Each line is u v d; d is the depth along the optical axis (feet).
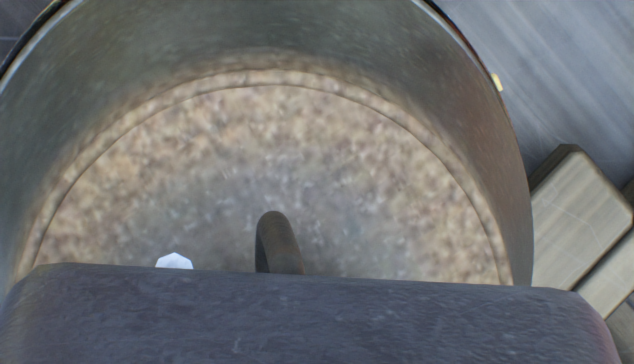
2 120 0.588
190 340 0.227
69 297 0.237
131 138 0.515
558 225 1.124
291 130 0.521
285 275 0.251
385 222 0.532
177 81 0.523
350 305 0.241
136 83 0.532
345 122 0.522
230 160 0.521
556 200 1.119
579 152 1.121
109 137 0.513
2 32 1.128
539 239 1.124
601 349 0.234
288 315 0.236
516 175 0.609
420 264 0.536
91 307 0.235
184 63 0.531
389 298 0.244
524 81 1.180
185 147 0.518
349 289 0.246
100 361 0.220
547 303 0.245
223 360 0.222
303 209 0.527
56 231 0.520
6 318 0.234
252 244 0.528
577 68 1.182
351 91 0.519
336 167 0.525
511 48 1.173
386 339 0.231
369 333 0.232
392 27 0.579
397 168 0.528
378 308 0.240
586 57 1.181
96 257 0.523
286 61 0.528
